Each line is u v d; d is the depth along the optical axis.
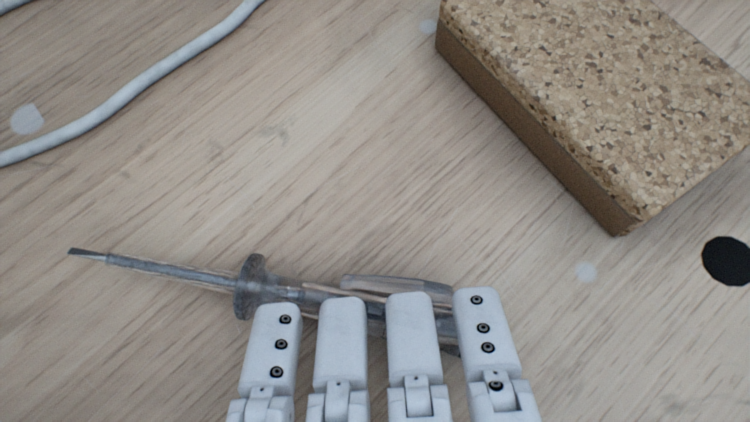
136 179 0.204
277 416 0.121
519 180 0.195
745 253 0.180
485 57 0.187
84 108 0.217
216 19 0.231
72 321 0.185
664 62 0.176
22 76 0.225
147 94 0.218
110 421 0.172
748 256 0.180
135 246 0.194
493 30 0.185
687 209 0.187
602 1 0.186
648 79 0.174
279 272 0.187
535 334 0.174
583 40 0.181
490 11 0.188
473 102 0.208
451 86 0.211
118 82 0.221
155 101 0.217
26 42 0.232
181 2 0.235
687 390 0.166
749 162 0.192
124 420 0.172
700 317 0.173
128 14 0.234
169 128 0.212
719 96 0.170
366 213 0.193
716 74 0.173
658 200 0.158
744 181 0.190
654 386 0.167
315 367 0.133
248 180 0.201
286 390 0.132
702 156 0.163
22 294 0.190
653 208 0.158
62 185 0.205
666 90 0.172
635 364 0.169
